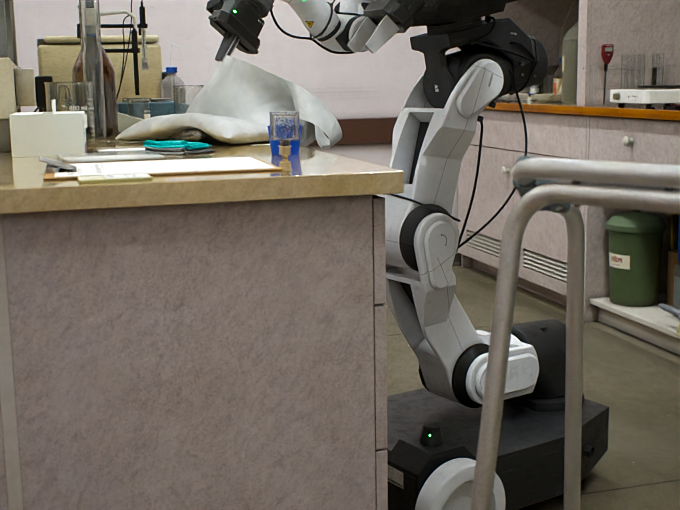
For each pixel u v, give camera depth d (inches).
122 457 52.83
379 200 54.62
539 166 41.61
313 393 55.26
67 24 172.84
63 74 121.41
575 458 54.13
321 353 55.02
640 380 123.72
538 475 84.82
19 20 170.59
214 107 82.18
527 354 89.38
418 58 191.44
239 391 54.05
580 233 50.81
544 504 88.69
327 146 83.98
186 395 53.27
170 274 52.00
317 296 54.44
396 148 85.28
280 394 54.73
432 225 81.48
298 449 55.54
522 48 86.02
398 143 85.33
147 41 123.72
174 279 52.10
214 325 53.09
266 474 55.24
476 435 86.65
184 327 52.65
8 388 50.62
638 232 143.89
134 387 52.42
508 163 174.17
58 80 121.36
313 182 52.55
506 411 92.66
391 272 86.77
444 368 86.90
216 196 51.23
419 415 92.00
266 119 82.86
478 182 186.54
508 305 43.11
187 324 52.67
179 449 53.63
